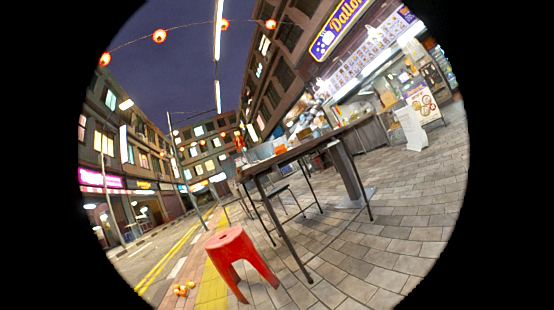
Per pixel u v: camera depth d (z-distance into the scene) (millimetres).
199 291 583
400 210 614
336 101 4842
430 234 272
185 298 478
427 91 1040
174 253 1493
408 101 1433
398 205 673
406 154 1284
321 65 4662
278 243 1118
